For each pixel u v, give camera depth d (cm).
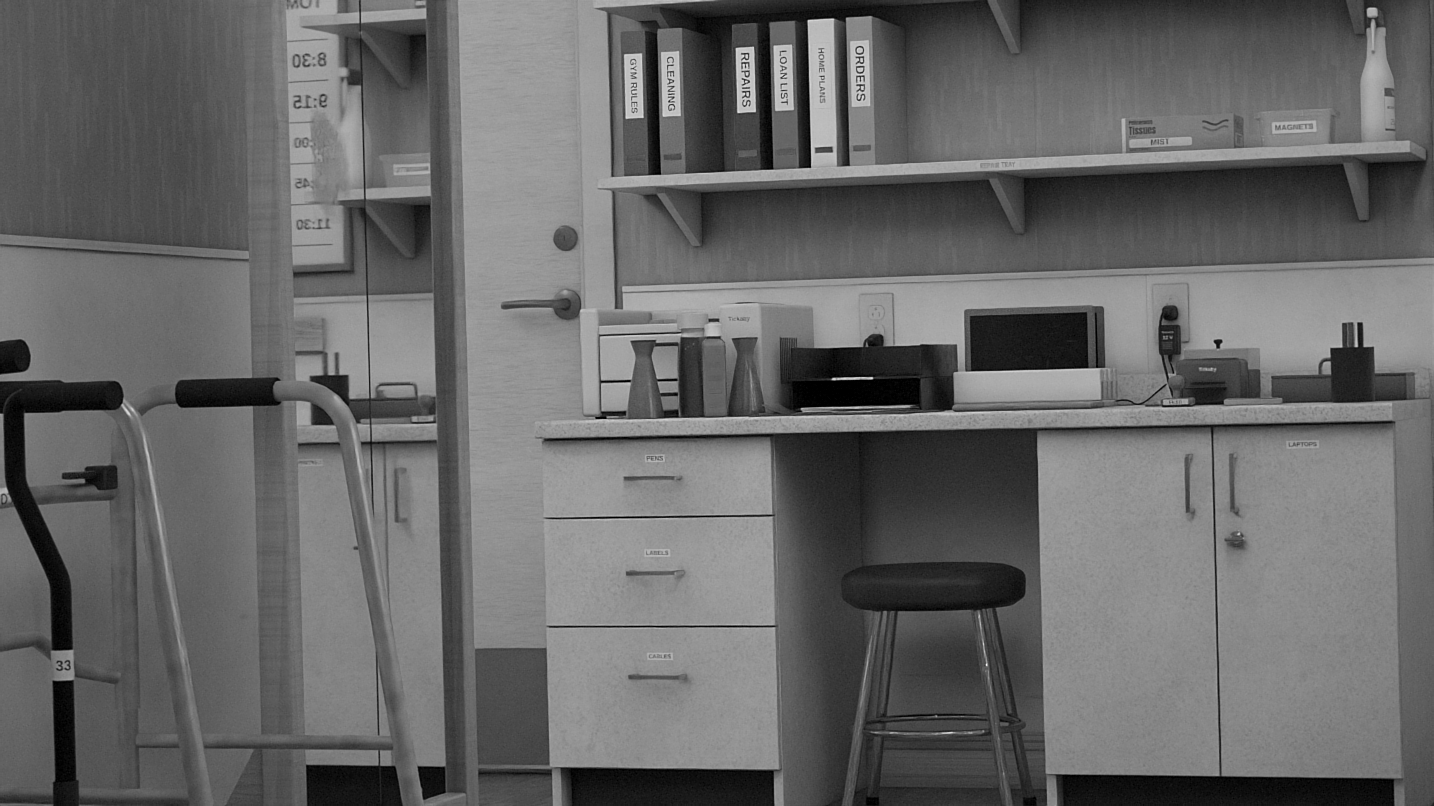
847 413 609.9
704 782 629.6
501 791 681.2
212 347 468.0
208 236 469.3
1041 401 639.0
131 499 411.8
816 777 639.7
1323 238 646.3
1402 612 586.7
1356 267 643.6
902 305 671.9
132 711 411.8
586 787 637.0
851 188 675.7
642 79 661.8
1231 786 598.5
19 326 417.6
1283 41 648.2
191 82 465.4
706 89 673.0
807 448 638.8
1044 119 663.1
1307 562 586.5
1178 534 593.6
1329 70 645.5
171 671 350.5
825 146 650.3
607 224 690.9
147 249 449.7
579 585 629.1
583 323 645.1
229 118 476.4
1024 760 636.6
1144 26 656.7
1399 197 641.7
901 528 672.5
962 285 668.0
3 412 339.7
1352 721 584.4
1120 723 597.3
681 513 622.6
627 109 662.9
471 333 712.3
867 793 662.6
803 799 631.1
